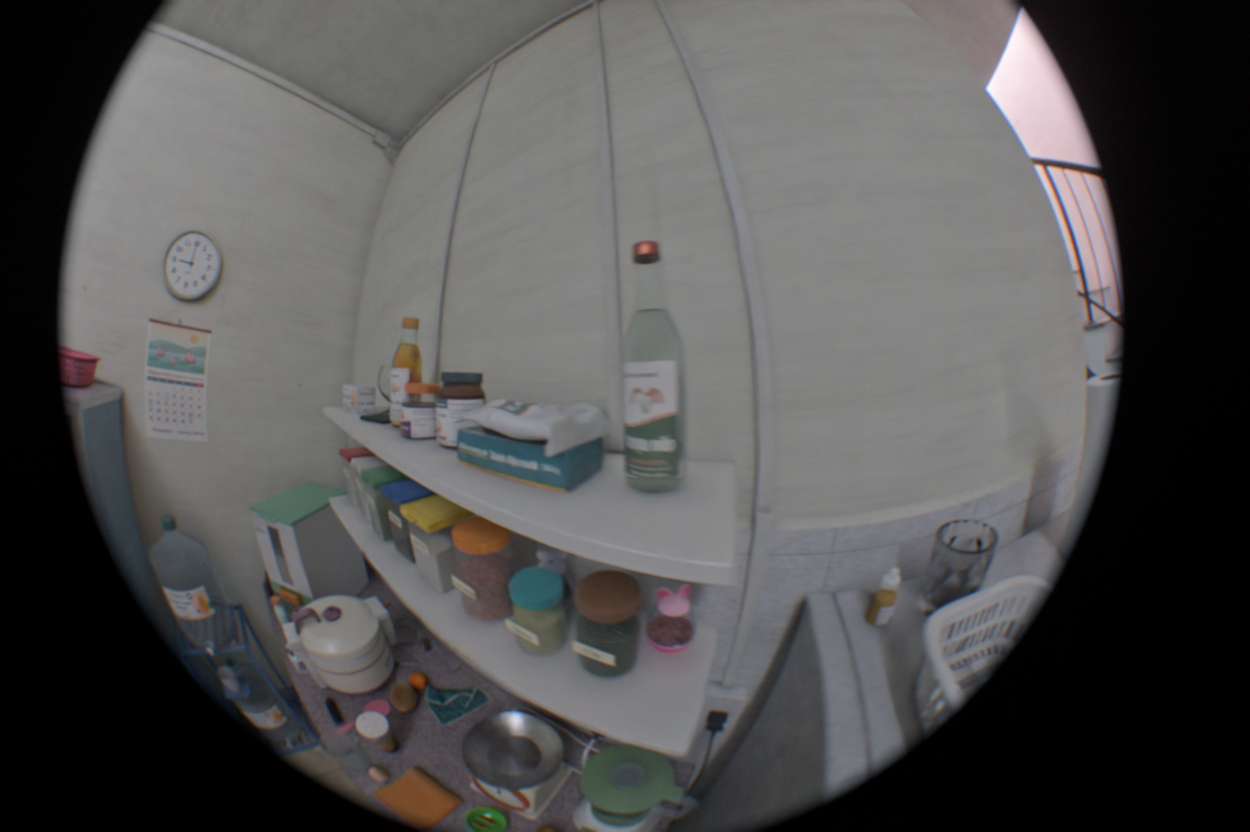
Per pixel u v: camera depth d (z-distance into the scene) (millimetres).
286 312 829
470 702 323
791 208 338
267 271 748
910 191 239
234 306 610
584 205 524
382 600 656
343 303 1086
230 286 593
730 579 121
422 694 302
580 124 575
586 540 172
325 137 927
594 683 181
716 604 276
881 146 263
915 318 231
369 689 226
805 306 316
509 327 567
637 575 343
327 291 1014
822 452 273
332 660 215
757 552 264
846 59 284
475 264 664
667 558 143
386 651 362
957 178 186
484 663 198
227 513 403
